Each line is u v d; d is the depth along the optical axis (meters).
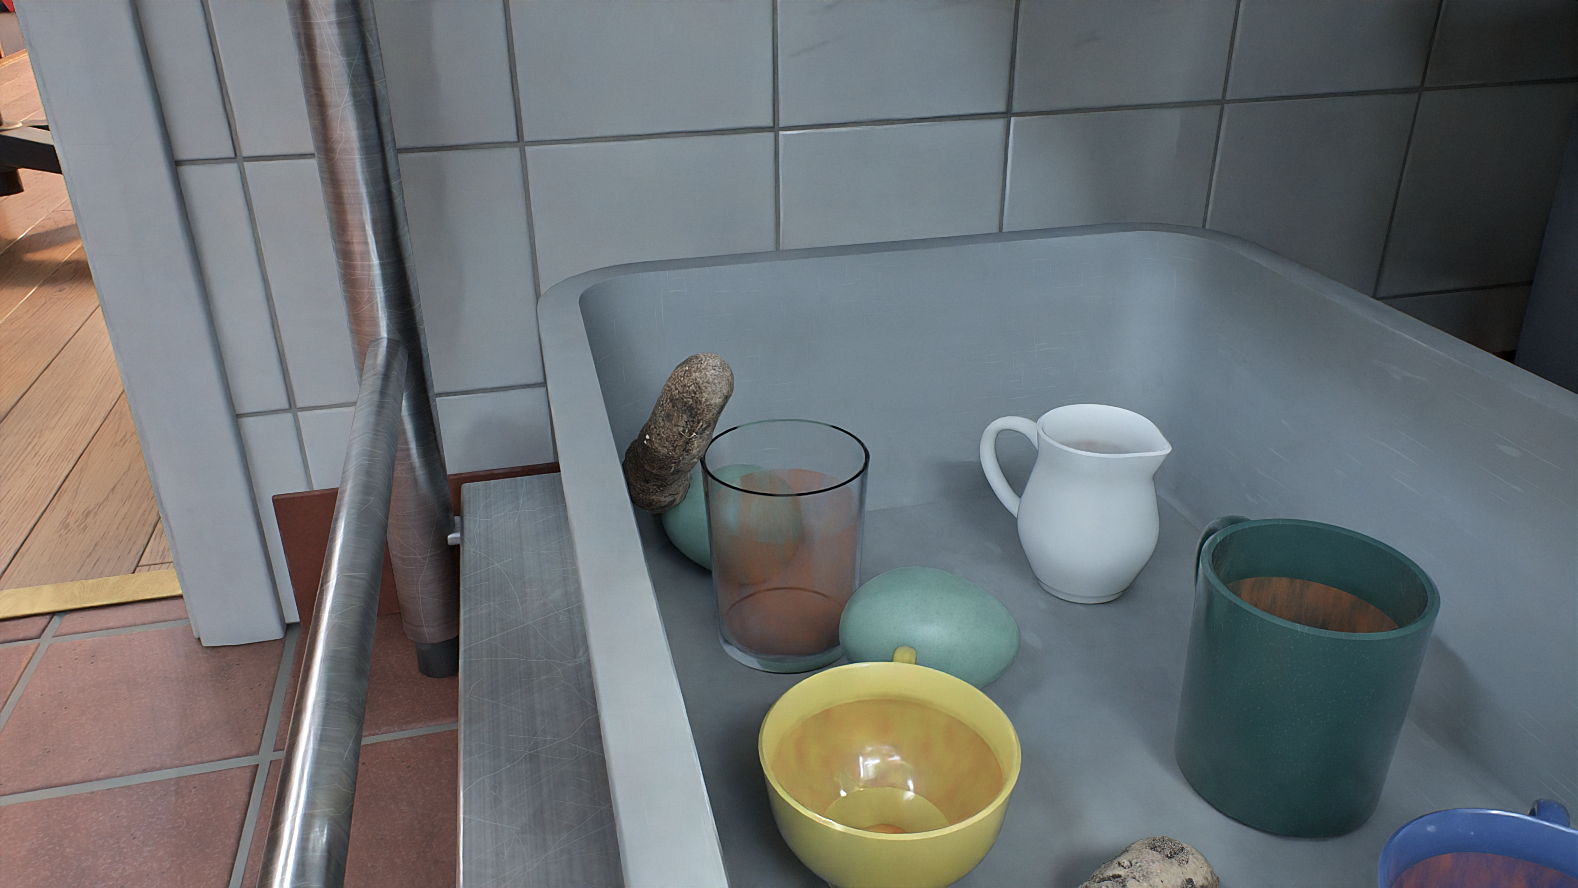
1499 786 0.468
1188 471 0.668
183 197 0.657
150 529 0.901
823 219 0.754
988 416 0.678
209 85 0.636
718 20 0.685
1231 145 0.802
